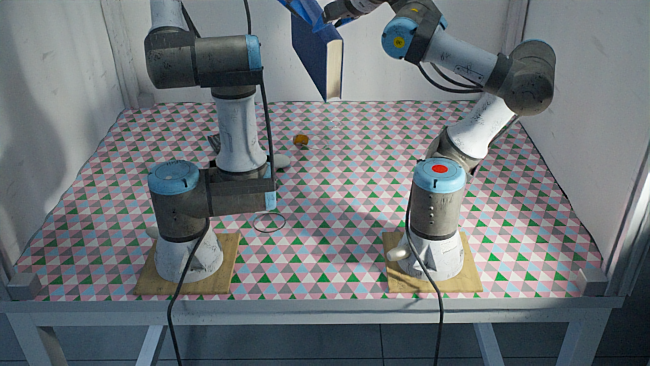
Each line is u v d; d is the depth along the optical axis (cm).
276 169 139.6
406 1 95.3
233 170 96.3
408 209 105.4
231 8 157.4
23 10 114.0
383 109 168.0
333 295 102.8
